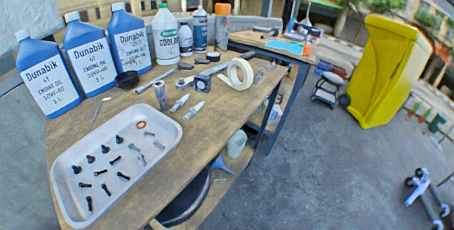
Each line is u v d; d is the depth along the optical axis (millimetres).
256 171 968
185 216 504
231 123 275
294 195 818
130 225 125
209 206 605
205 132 254
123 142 217
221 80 411
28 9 136
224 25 540
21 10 120
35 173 262
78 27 220
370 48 1160
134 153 203
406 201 541
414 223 404
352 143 1169
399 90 993
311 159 1044
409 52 695
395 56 863
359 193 761
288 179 914
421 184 576
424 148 997
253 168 987
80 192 136
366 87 1297
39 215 261
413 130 1318
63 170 145
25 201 213
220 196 648
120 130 235
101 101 300
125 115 241
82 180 150
